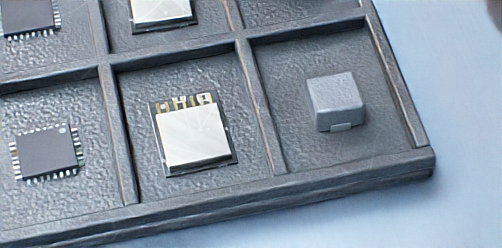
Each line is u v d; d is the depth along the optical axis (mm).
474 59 335
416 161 302
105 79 324
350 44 334
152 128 318
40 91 329
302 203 305
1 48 340
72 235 295
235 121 318
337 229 301
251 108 321
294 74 328
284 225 302
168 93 326
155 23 340
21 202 305
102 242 299
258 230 302
